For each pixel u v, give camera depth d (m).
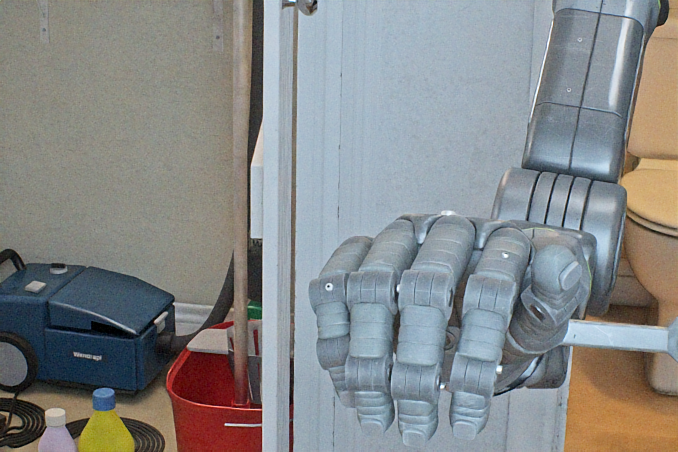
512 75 1.890
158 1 2.849
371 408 0.468
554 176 0.954
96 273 2.963
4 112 2.991
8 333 2.827
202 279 3.027
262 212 1.614
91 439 2.299
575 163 0.977
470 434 0.459
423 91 1.921
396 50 1.910
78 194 3.019
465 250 0.486
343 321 0.482
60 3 2.890
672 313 2.875
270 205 1.580
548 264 0.446
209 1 2.830
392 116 1.940
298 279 2.043
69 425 2.712
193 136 2.928
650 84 3.082
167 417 2.776
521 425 2.030
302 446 2.128
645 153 3.138
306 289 2.045
